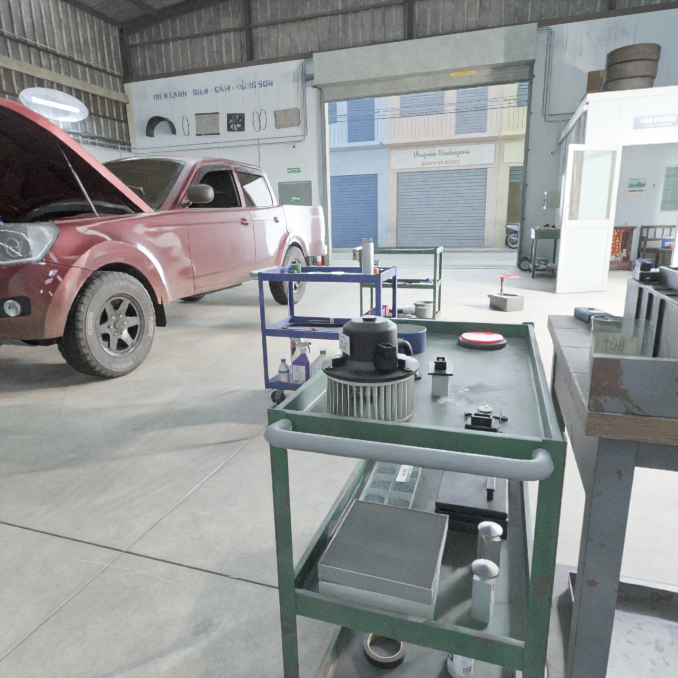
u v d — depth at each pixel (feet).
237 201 17.088
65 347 10.653
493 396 2.910
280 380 9.581
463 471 1.891
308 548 3.021
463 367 3.485
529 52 30.394
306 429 2.389
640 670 3.262
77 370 11.265
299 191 38.828
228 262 15.884
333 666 3.547
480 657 2.382
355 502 3.403
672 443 1.899
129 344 11.945
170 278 13.377
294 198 39.087
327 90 35.976
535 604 2.207
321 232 23.841
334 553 2.895
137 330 12.186
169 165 18.428
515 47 30.567
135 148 42.196
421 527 3.104
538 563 2.156
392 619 2.496
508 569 2.981
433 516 3.224
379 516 3.256
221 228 15.400
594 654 2.279
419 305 15.295
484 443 2.117
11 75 32.347
